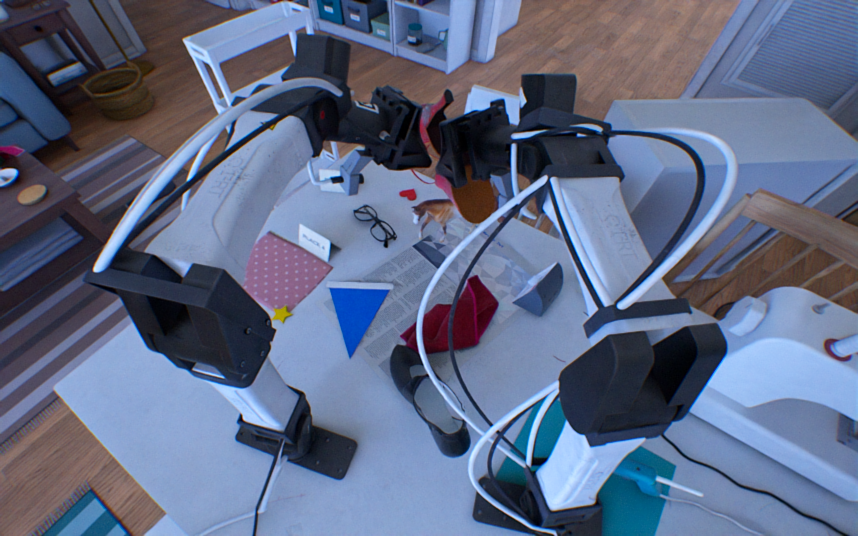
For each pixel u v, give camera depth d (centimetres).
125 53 271.2
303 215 91.4
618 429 31.1
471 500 59.1
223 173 31.8
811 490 59.9
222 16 316.8
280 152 34.6
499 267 84.2
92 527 112.9
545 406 40.3
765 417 59.3
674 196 116.7
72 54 246.8
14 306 141.9
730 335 57.3
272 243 86.5
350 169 53.4
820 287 171.5
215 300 26.5
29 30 196.4
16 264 142.3
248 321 31.5
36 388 136.6
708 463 62.4
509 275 83.1
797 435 57.7
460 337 73.3
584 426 30.9
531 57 283.7
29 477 120.3
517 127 43.8
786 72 180.7
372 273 82.6
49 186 137.8
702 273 102.3
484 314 77.5
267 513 57.3
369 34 280.5
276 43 288.6
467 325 74.6
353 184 54.4
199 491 58.6
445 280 82.0
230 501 58.0
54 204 132.8
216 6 328.9
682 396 29.0
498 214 37.6
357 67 268.6
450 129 49.3
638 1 358.8
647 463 62.2
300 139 36.3
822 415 59.5
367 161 53.4
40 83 211.9
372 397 68.0
